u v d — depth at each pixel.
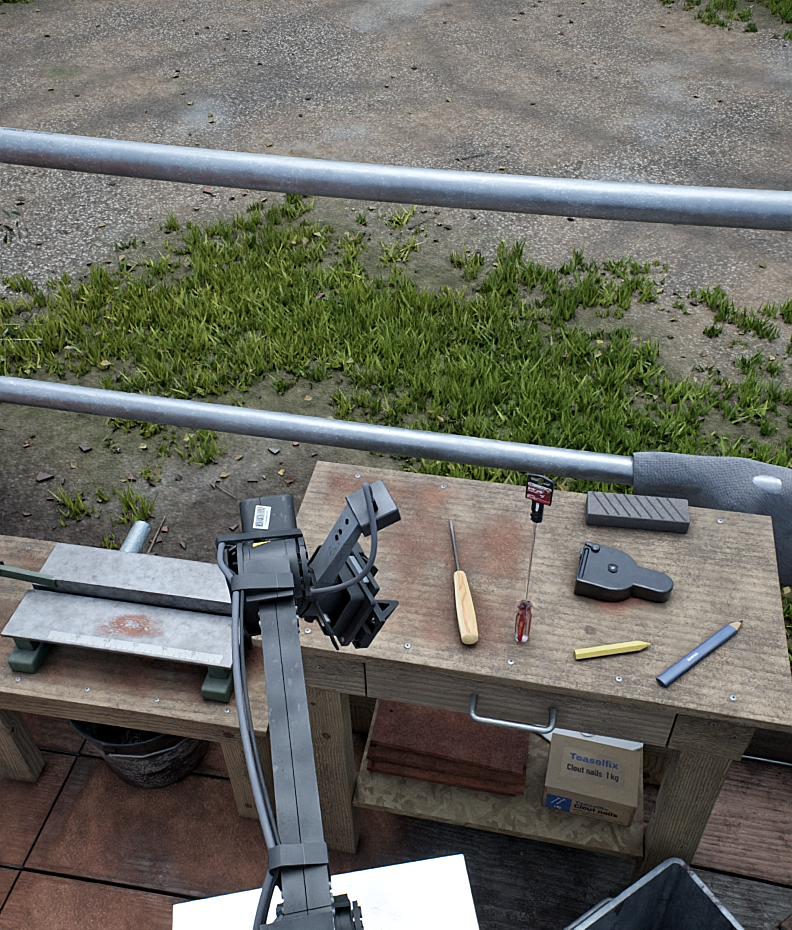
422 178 1.305
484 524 1.490
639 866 1.676
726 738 1.309
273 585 0.862
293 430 1.670
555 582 1.404
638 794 1.704
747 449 6.228
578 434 6.308
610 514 1.466
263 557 0.897
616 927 1.541
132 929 1.756
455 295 7.633
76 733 2.037
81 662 1.680
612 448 6.259
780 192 1.246
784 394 6.658
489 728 1.700
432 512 1.510
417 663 1.307
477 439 1.636
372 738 1.671
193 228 8.343
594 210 1.280
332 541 0.985
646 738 1.345
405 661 1.310
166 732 1.670
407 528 1.486
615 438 6.336
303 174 1.330
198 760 1.963
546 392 6.640
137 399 1.714
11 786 1.956
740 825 1.874
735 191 1.252
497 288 7.606
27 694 1.637
